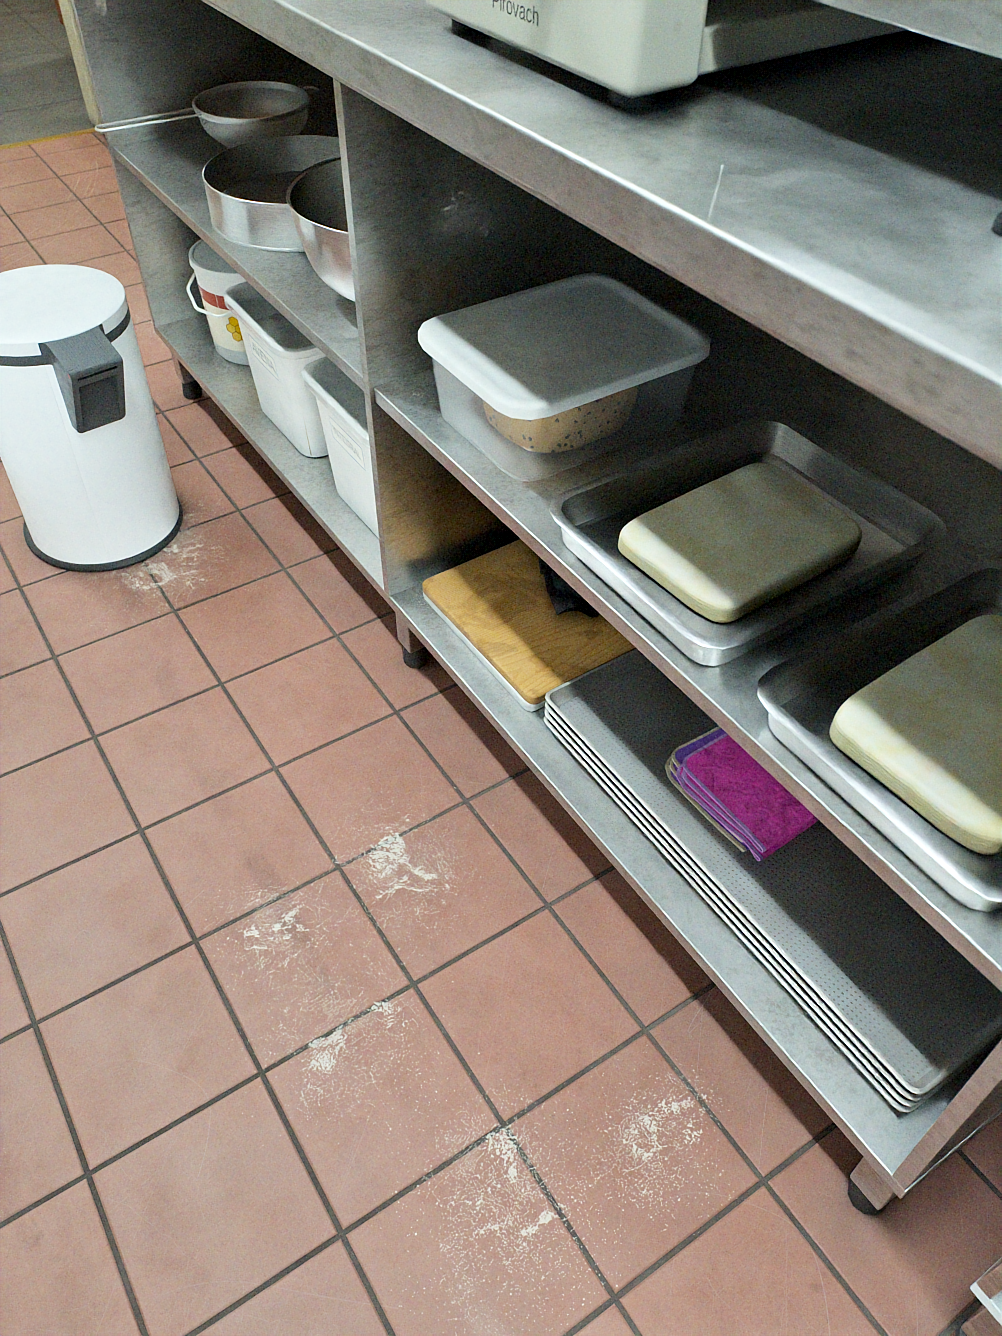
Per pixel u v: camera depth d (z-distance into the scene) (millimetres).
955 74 840
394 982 1248
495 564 1504
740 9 806
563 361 1100
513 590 1464
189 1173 1094
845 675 917
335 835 1398
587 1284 1023
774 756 852
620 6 719
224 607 1718
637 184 673
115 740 1513
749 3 819
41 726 1532
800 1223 1064
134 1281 1022
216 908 1318
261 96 1841
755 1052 1190
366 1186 1086
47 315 1515
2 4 4351
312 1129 1126
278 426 1797
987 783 796
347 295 1340
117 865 1362
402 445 1338
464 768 1480
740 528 1022
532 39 812
